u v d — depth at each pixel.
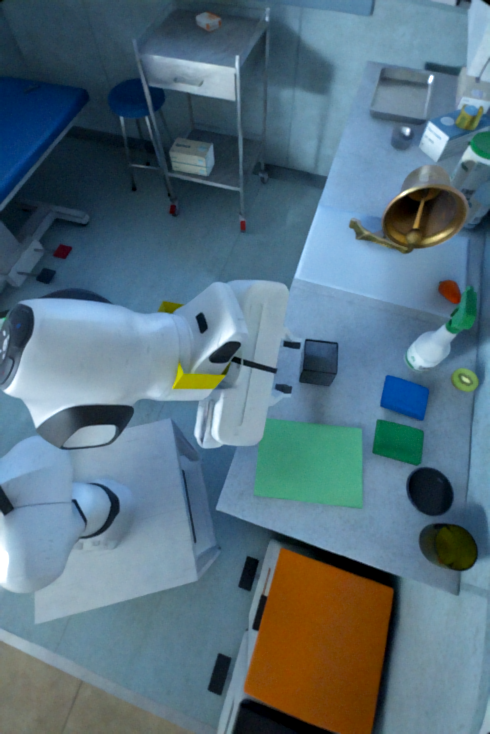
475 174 0.963
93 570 0.850
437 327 0.879
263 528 1.515
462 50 1.502
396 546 0.682
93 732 1.246
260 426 0.422
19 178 1.647
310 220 2.238
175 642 1.356
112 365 0.272
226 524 1.525
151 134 2.019
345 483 0.723
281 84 1.870
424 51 1.553
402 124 1.212
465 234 1.001
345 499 0.710
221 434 0.389
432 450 0.755
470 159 0.948
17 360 0.243
